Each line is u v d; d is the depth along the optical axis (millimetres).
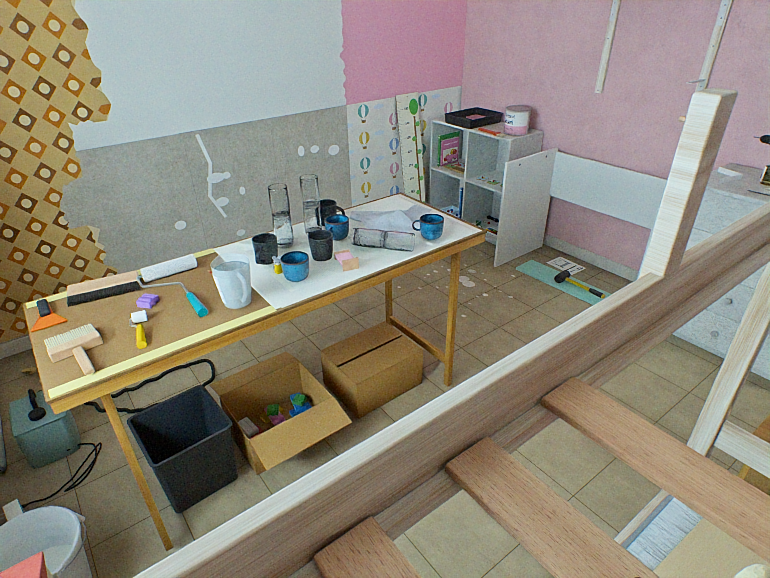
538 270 3299
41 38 2208
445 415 495
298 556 441
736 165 2494
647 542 1287
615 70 2854
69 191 2516
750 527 461
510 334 2739
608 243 3252
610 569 431
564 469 1980
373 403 2248
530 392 594
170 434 1983
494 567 1655
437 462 525
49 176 2438
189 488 1816
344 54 3116
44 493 1929
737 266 900
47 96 2305
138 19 2395
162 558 1701
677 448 540
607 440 551
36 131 2334
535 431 601
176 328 1477
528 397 597
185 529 1790
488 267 3382
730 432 1392
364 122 3411
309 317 2914
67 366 1337
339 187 3508
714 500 485
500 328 2788
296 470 1999
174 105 2647
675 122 2690
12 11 2115
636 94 2805
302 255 1707
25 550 1597
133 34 2408
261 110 2943
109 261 2773
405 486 505
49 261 2591
